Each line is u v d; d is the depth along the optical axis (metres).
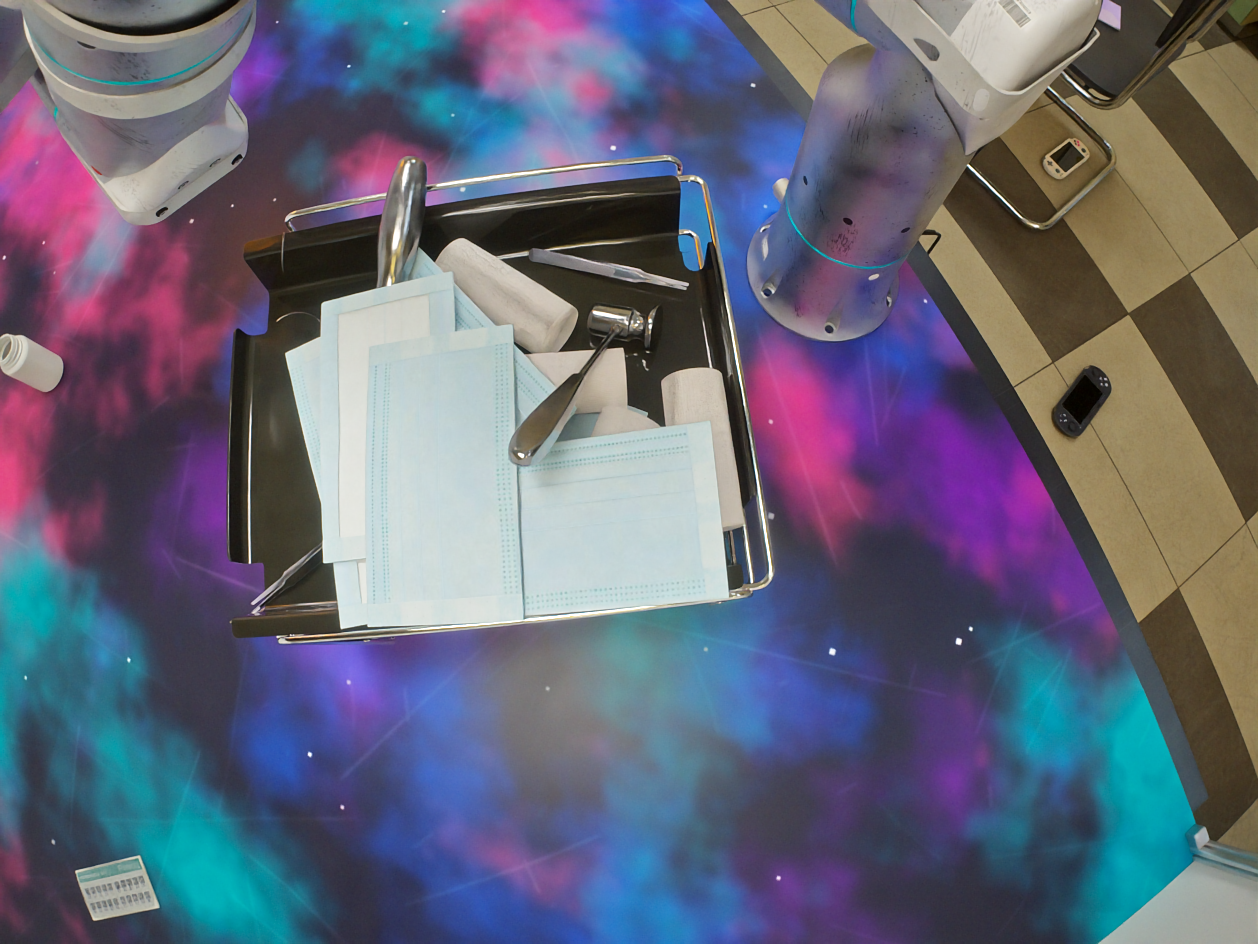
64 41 0.175
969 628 0.619
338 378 0.439
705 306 0.503
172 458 0.662
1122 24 1.162
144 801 0.583
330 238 0.471
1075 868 0.562
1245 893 0.455
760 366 0.676
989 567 0.631
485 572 0.396
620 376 0.448
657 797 0.590
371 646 0.620
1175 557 1.374
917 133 0.394
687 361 0.495
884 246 0.533
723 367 0.477
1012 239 1.552
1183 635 1.334
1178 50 1.161
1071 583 0.626
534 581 0.397
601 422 0.445
